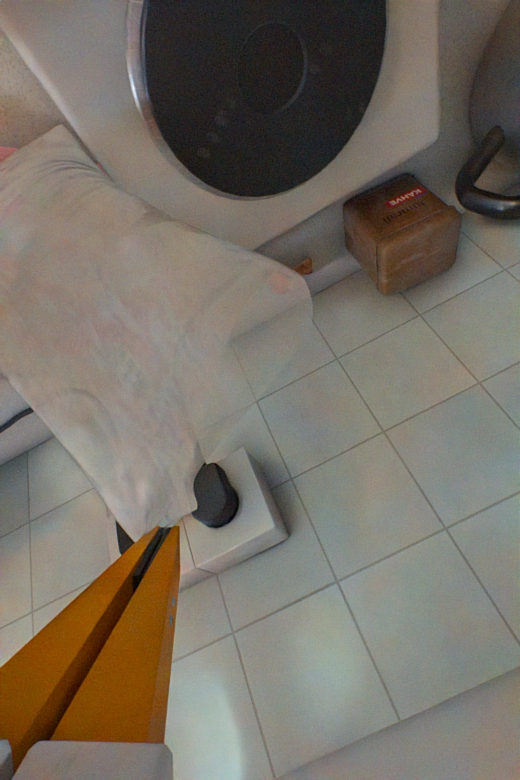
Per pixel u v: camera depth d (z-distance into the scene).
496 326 0.418
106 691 0.081
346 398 0.433
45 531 0.474
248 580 0.376
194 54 0.235
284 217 0.346
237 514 0.362
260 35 0.241
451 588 0.325
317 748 0.304
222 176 0.292
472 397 0.391
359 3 0.244
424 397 0.406
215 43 0.235
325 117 0.286
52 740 0.071
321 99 0.277
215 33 0.231
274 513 0.371
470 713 0.296
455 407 0.392
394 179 0.426
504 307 0.425
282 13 0.235
